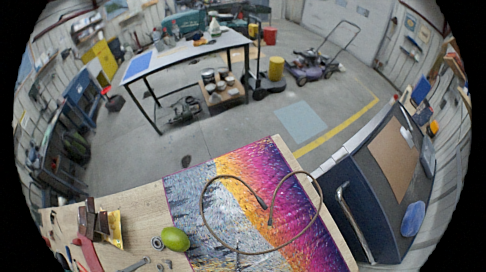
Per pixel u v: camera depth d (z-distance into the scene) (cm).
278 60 159.8
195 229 26.0
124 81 86.1
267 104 173.7
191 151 137.5
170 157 133.1
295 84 198.2
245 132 149.9
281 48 279.1
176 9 294.8
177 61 99.1
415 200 15.4
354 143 35.2
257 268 20.0
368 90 197.4
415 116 40.3
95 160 124.2
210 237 25.0
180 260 20.6
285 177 32.9
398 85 197.9
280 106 171.3
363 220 24.5
